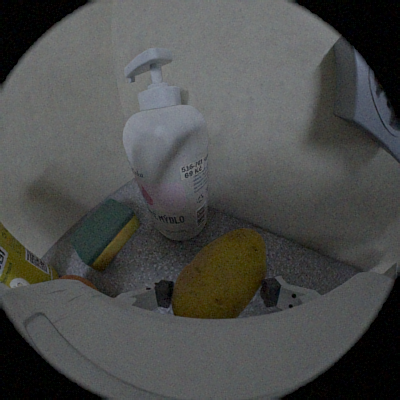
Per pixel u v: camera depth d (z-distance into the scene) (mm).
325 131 60
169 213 114
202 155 92
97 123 164
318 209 100
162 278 121
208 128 131
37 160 96
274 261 121
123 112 193
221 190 178
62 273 107
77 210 185
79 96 113
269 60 52
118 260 136
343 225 81
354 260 73
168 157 78
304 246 136
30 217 99
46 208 127
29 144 74
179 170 87
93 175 196
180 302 66
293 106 68
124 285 112
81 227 137
